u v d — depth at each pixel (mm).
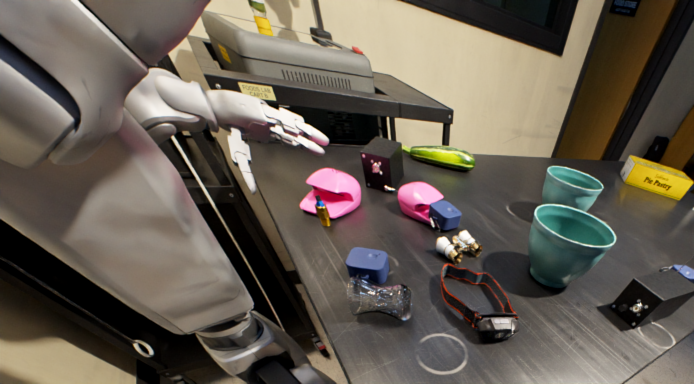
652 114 2211
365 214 522
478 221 605
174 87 347
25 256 665
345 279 388
